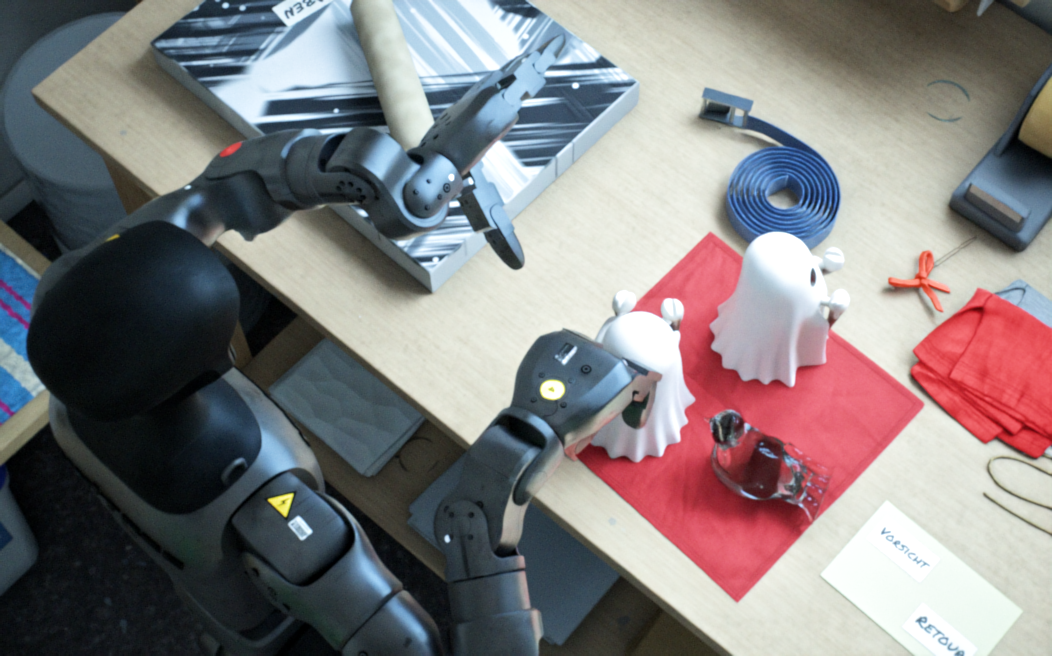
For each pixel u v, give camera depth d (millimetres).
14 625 2306
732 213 1620
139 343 1079
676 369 1435
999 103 1717
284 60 1676
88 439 1239
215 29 1694
